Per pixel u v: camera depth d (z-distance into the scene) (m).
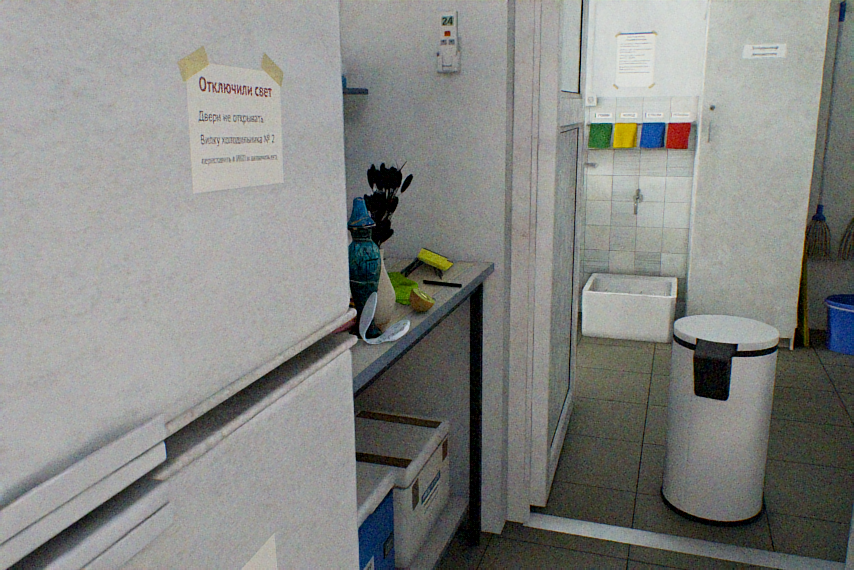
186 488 0.627
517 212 2.115
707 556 2.148
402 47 2.035
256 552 0.743
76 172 0.490
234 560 0.705
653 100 4.296
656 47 4.232
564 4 2.281
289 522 0.806
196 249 0.619
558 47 2.069
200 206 0.620
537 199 2.179
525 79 2.026
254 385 0.777
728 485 2.270
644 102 4.314
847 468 2.656
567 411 2.942
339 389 0.907
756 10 3.636
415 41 2.020
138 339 0.558
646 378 3.552
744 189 3.831
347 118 2.132
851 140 4.023
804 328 3.962
